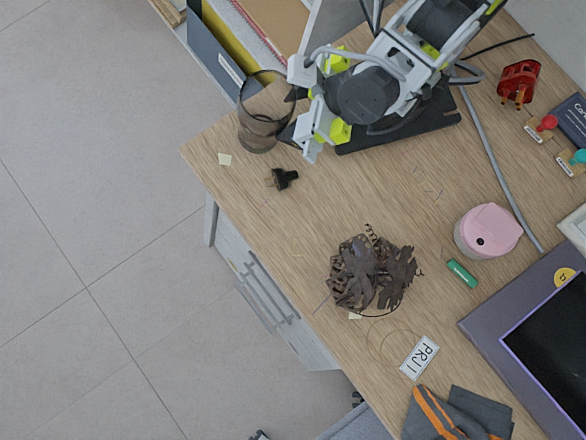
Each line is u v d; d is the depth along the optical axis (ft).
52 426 5.449
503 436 3.011
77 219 5.912
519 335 3.072
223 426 5.402
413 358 3.154
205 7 5.466
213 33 5.708
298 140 2.942
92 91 6.240
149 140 6.089
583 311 3.090
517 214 3.303
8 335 5.659
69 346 5.617
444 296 3.230
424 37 2.568
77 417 5.461
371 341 3.185
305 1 3.631
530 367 3.032
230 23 4.841
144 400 5.478
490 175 3.384
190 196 5.932
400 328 3.197
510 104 3.483
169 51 6.323
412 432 2.992
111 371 5.549
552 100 3.481
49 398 5.509
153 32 6.384
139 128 6.124
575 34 3.332
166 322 5.641
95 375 5.545
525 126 3.413
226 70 5.543
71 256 5.824
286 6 4.802
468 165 3.402
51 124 6.165
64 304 5.713
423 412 3.022
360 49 3.598
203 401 5.459
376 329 3.199
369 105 2.532
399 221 3.337
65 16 6.464
